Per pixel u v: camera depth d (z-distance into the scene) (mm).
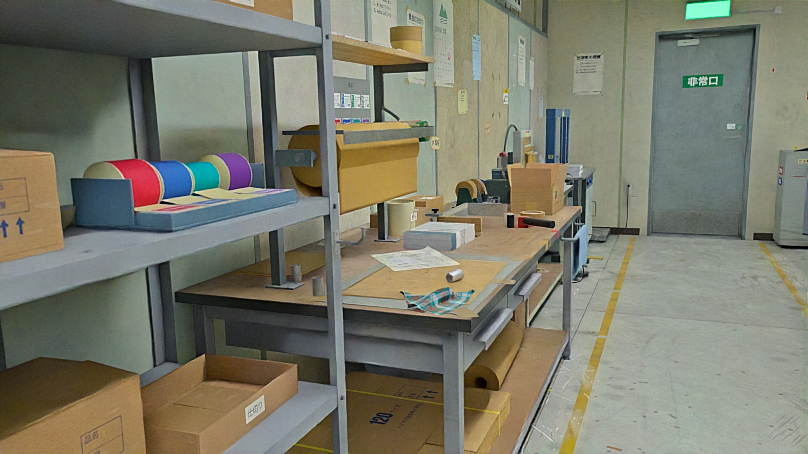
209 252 1923
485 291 1703
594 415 2753
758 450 2454
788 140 6202
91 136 1520
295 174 1812
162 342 1749
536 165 3281
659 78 6639
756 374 3156
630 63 6607
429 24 3559
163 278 1723
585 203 5366
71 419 993
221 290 1786
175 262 1792
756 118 6270
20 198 862
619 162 6795
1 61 1316
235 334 1818
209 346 1825
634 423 2677
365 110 2841
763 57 6171
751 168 6353
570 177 4877
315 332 1716
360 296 1677
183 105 1797
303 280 1876
